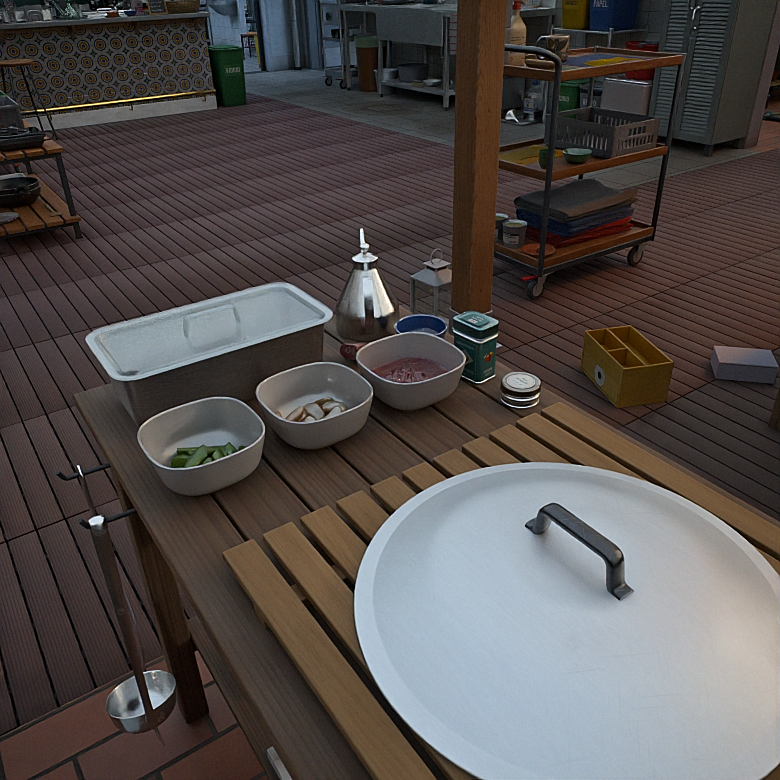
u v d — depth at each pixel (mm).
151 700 1122
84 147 6072
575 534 617
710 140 5138
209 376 965
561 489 732
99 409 1021
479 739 534
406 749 540
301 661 611
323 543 736
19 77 6471
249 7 14622
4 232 3720
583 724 525
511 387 986
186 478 793
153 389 925
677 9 5037
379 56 7734
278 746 575
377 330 1175
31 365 2708
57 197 4252
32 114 6649
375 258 1155
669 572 625
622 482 785
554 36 3033
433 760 540
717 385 2453
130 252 3769
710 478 2019
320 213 4278
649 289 3176
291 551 726
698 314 2943
